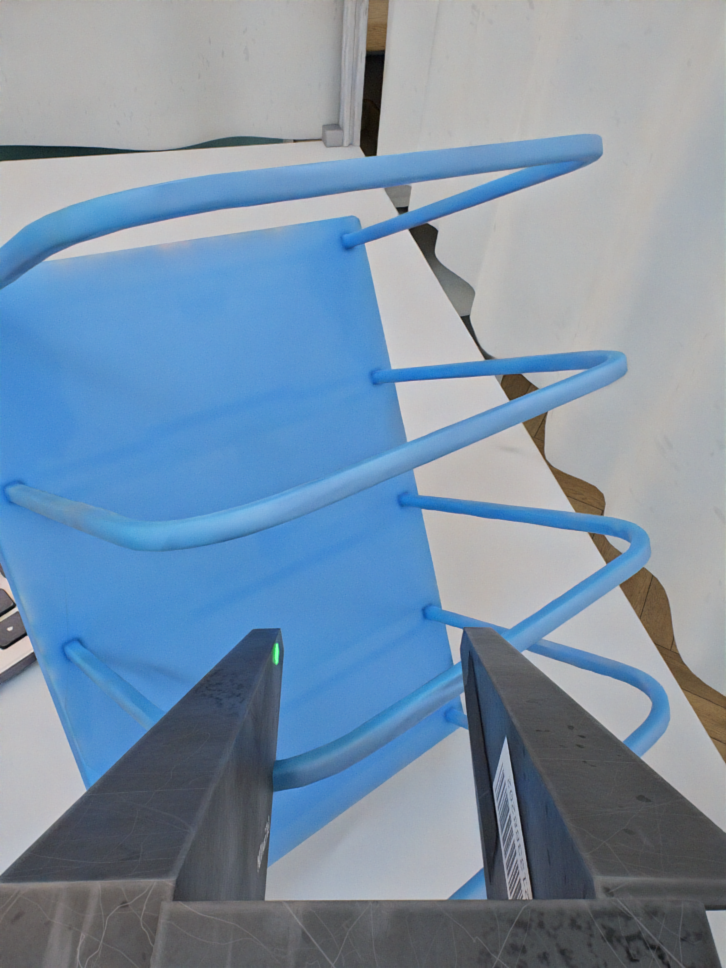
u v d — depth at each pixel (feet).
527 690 0.419
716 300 1.244
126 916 0.238
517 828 0.360
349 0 2.341
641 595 4.926
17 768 1.229
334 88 2.612
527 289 1.794
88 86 2.426
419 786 1.253
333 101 2.645
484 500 1.667
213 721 0.378
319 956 0.217
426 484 1.686
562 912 0.224
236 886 0.359
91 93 2.442
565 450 1.693
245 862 0.386
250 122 2.667
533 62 1.651
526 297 1.810
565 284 1.687
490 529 1.615
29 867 0.254
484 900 0.227
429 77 2.105
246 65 2.521
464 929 0.221
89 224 0.407
